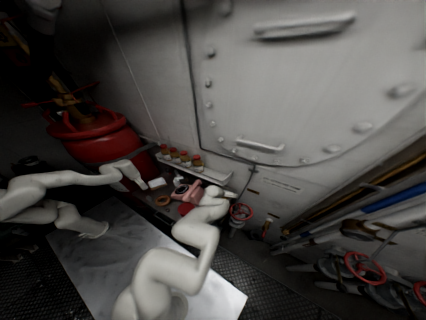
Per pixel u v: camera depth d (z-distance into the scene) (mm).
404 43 233
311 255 1103
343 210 599
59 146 1619
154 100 697
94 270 745
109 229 921
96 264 767
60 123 770
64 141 744
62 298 1154
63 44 737
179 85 555
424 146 288
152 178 1166
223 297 644
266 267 1264
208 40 371
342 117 347
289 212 818
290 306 1068
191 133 740
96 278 718
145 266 348
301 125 409
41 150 1518
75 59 781
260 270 1208
